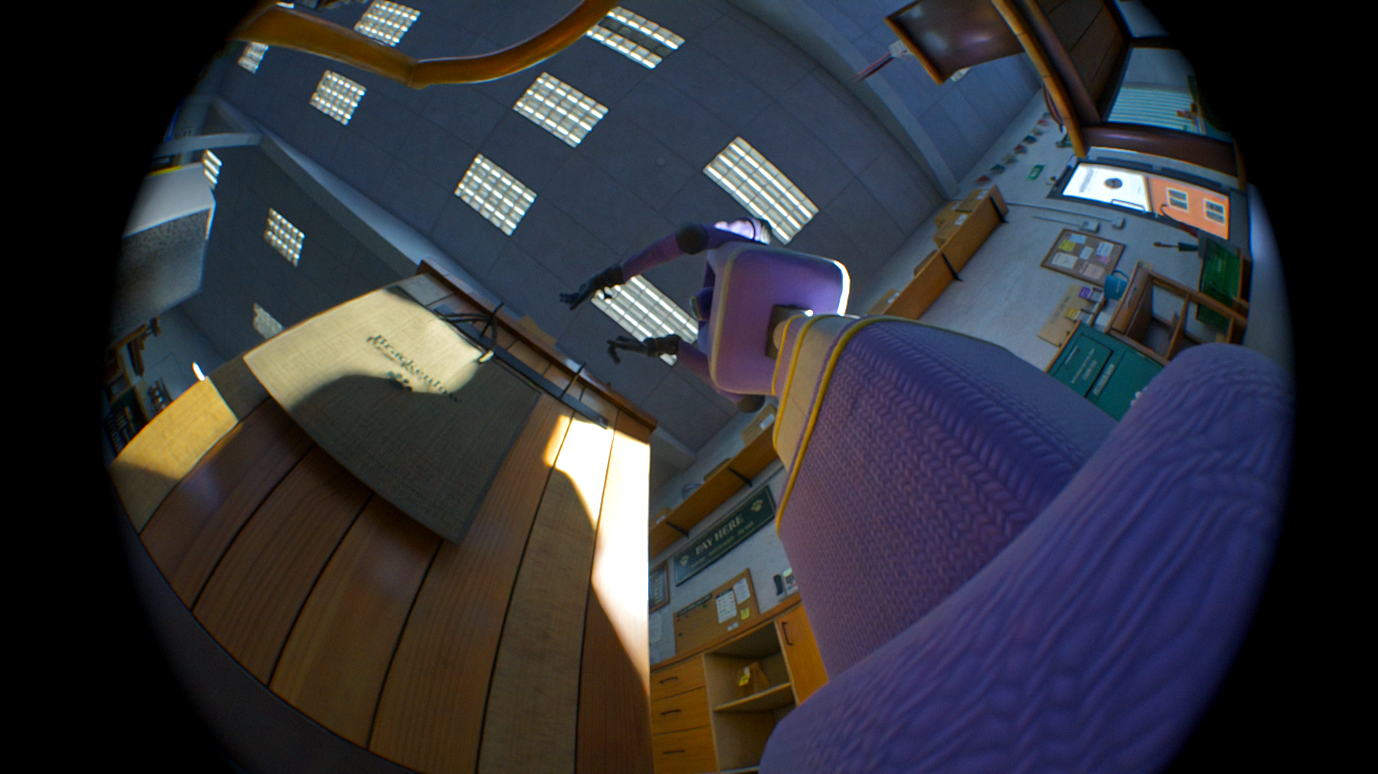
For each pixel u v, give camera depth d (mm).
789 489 397
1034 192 1766
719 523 3071
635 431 811
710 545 2972
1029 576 67
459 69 421
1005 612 66
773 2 1715
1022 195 1897
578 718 243
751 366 900
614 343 901
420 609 220
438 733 136
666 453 4054
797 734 115
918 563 177
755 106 2635
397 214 2738
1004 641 59
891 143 2705
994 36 240
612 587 429
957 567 145
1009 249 1897
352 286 2964
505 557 346
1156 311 652
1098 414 162
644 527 578
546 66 2299
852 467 274
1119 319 743
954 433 172
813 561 319
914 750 54
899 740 61
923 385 209
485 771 133
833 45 1946
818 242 3244
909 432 209
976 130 2449
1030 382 191
